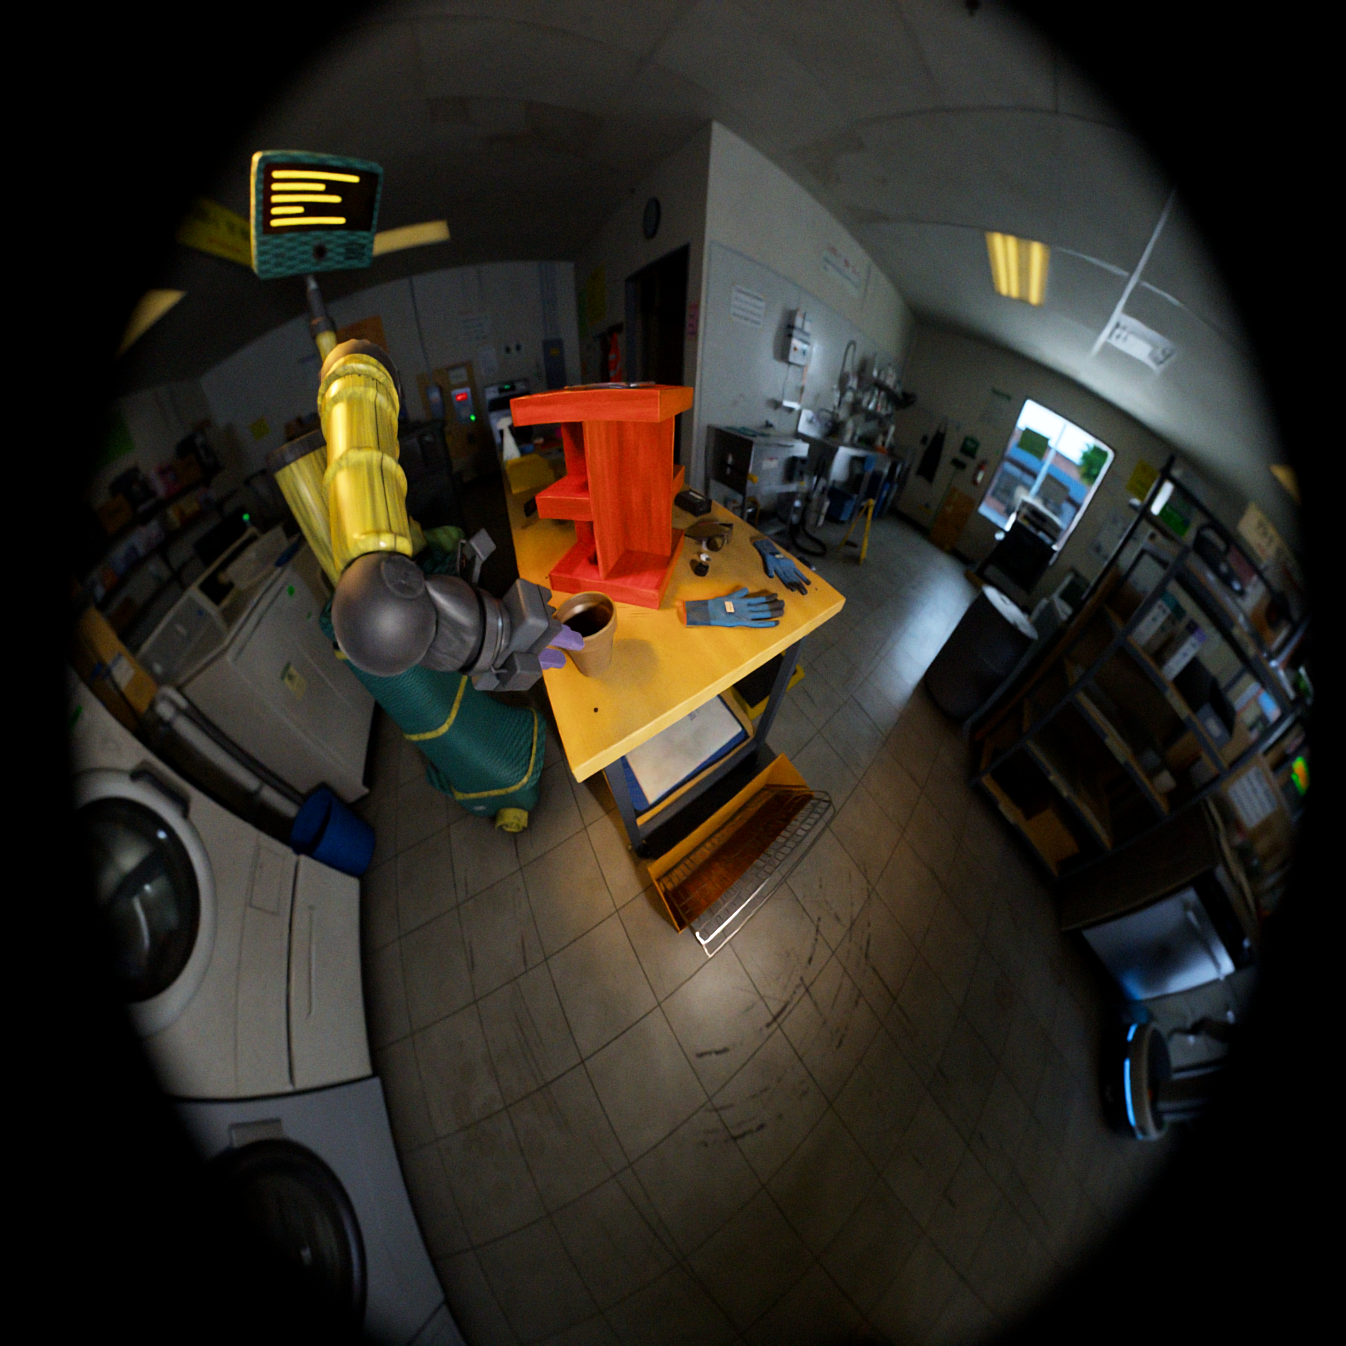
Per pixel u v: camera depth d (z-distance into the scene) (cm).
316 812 68.4
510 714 101.9
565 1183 37.9
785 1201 37.1
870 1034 67.1
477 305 248.5
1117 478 131.6
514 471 102.6
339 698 91.9
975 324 193.1
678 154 102.2
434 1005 60.4
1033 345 148.0
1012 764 119.1
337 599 10.4
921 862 105.0
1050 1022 47.9
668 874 102.5
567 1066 60.3
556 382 376.9
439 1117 39.3
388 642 12.7
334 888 58.3
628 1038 68.4
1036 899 83.8
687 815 118.4
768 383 230.2
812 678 172.6
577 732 42.0
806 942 89.1
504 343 302.0
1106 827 60.3
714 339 179.9
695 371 191.2
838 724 152.4
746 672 55.8
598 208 167.0
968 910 88.7
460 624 17.9
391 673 14.3
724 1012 75.2
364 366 12.2
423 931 73.9
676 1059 65.6
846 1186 37.1
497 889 90.5
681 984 80.3
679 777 104.9
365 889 74.5
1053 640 96.7
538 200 136.9
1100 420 128.5
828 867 106.4
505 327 289.4
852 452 268.4
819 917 94.5
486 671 22.9
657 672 50.5
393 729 123.0
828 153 81.3
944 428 322.0
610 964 82.1
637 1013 73.5
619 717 44.3
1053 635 96.2
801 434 282.3
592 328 305.8
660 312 389.9
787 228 140.9
